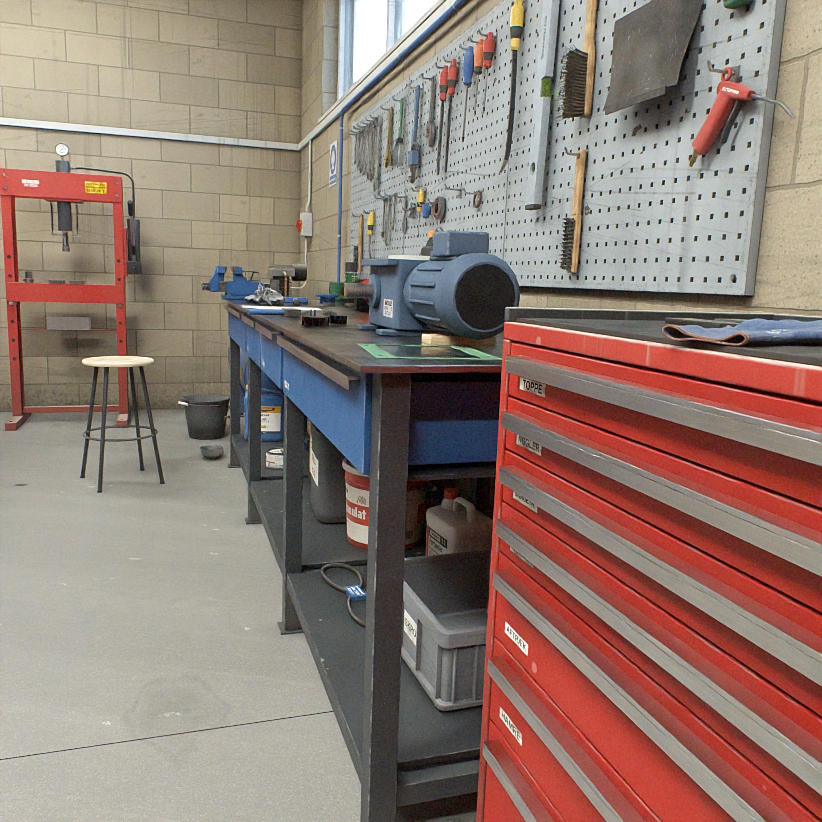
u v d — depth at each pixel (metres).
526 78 2.044
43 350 5.281
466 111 2.450
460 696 1.481
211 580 2.514
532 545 0.913
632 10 1.575
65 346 5.320
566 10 1.832
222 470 3.919
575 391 0.808
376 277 1.770
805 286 1.187
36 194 4.700
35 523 3.010
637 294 1.612
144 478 3.716
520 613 0.995
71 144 5.116
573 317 1.043
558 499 0.851
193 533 2.960
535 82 1.991
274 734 1.684
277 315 2.346
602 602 0.765
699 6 1.364
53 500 3.315
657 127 1.537
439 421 1.253
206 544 2.845
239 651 2.048
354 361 1.135
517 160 2.101
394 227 3.246
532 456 0.954
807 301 1.184
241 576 2.556
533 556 0.909
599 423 0.804
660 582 0.673
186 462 4.057
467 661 1.473
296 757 1.606
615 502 0.778
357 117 3.923
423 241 2.883
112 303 4.942
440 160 2.689
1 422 4.919
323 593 2.004
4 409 5.270
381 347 1.382
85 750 1.605
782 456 0.564
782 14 1.213
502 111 2.189
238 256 5.576
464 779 1.312
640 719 0.706
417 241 2.952
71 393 5.385
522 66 2.065
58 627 2.148
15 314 4.786
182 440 4.582
